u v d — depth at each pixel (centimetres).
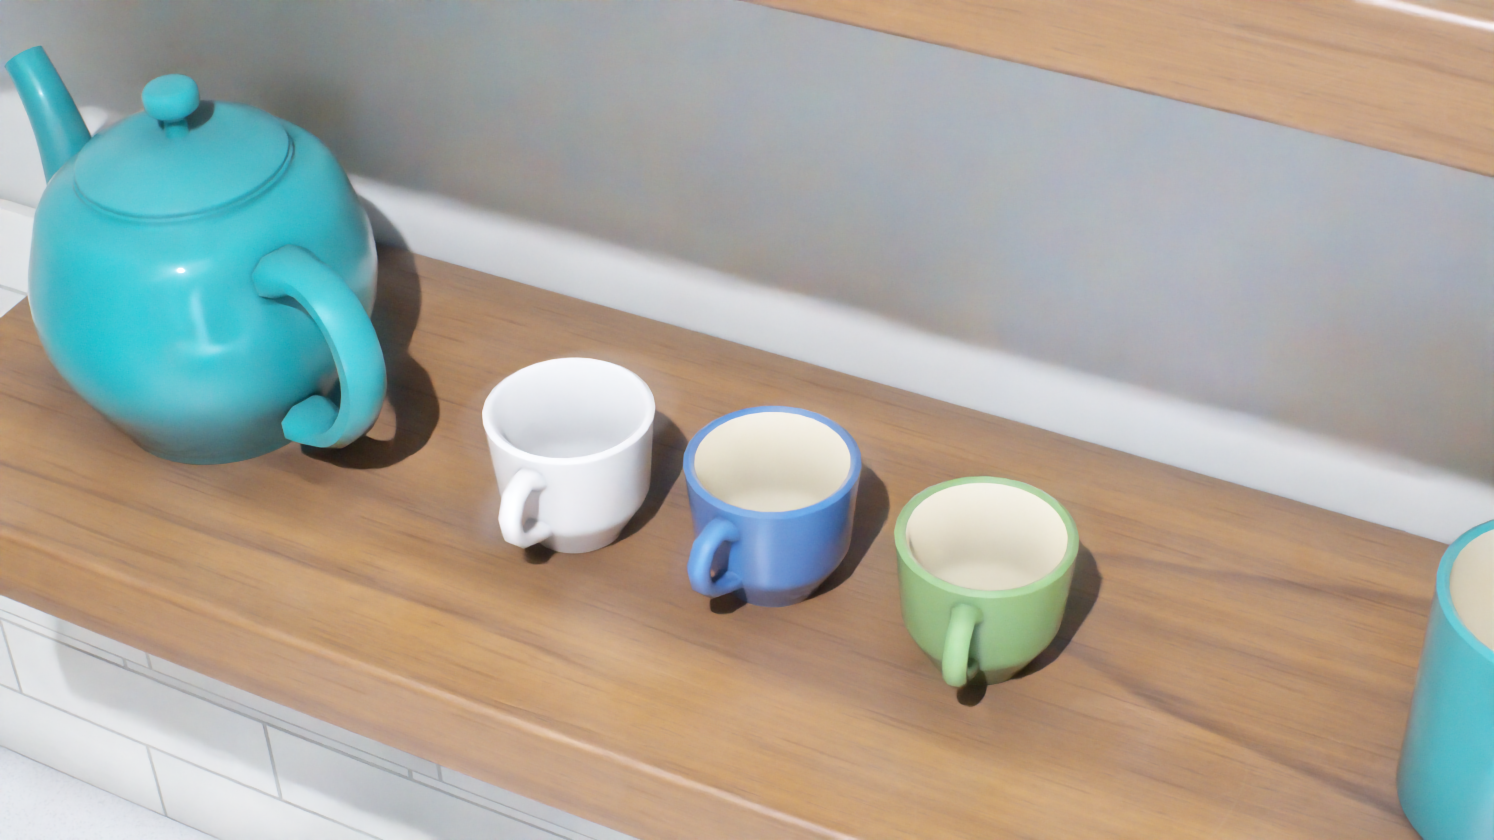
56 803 142.6
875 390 95.0
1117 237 86.4
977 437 92.6
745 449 85.9
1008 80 84.5
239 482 90.8
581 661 82.8
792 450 86.0
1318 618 84.1
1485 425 83.8
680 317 98.7
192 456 90.9
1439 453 85.4
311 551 87.5
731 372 96.1
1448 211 79.4
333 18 97.5
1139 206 85.1
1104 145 84.3
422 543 87.8
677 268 97.1
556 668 82.5
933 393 94.9
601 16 91.1
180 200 84.8
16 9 106.1
